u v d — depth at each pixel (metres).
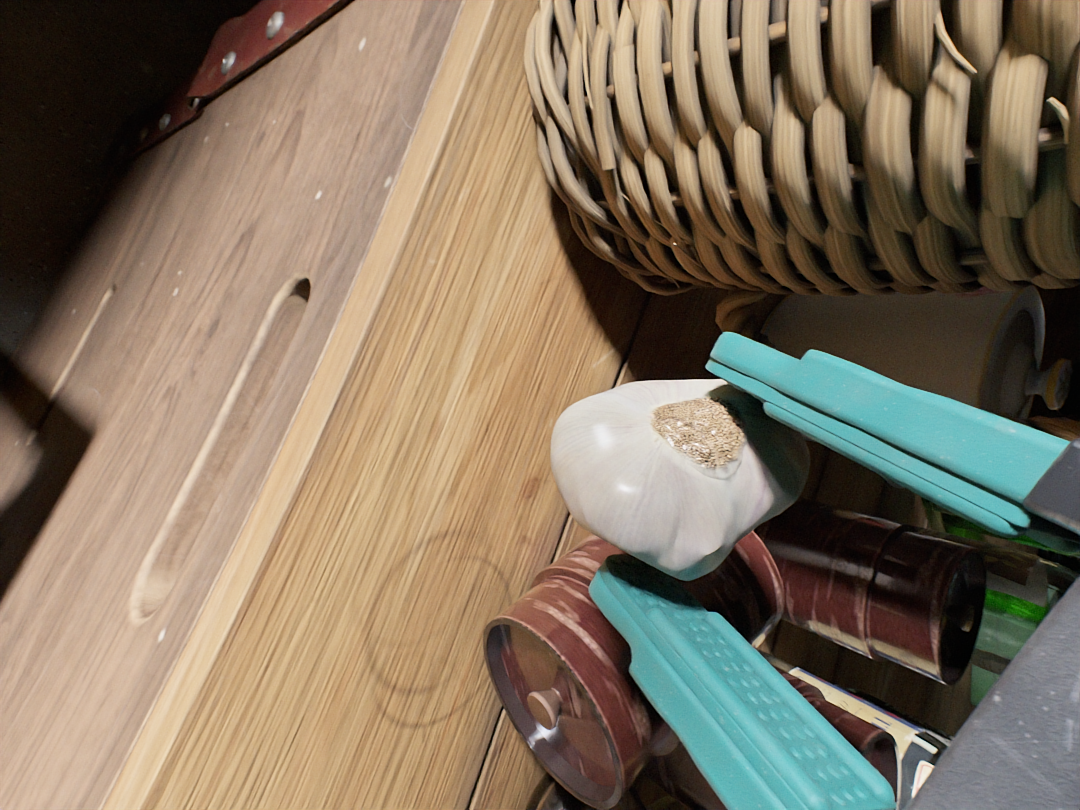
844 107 0.154
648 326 0.309
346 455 0.208
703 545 0.144
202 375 0.301
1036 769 0.086
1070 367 0.319
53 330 0.686
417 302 0.218
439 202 0.218
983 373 0.302
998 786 0.089
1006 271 0.168
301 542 0.203
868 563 0.345
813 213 0.174
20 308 0.829
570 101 0.209
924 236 0.167
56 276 0.846
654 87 0.181
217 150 0.457
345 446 0.207
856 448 0.120
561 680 0.231
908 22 0.137
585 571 0.240
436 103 0.228
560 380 0.272
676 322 0.325
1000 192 0.147
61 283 0.780
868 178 0.159
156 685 0.208
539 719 0.235
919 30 0.136
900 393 0.116
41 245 0.834
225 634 0.192
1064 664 0.086
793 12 0.150
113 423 0.377
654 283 0.265
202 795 0.196
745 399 0.164
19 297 0.827
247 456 0.231
